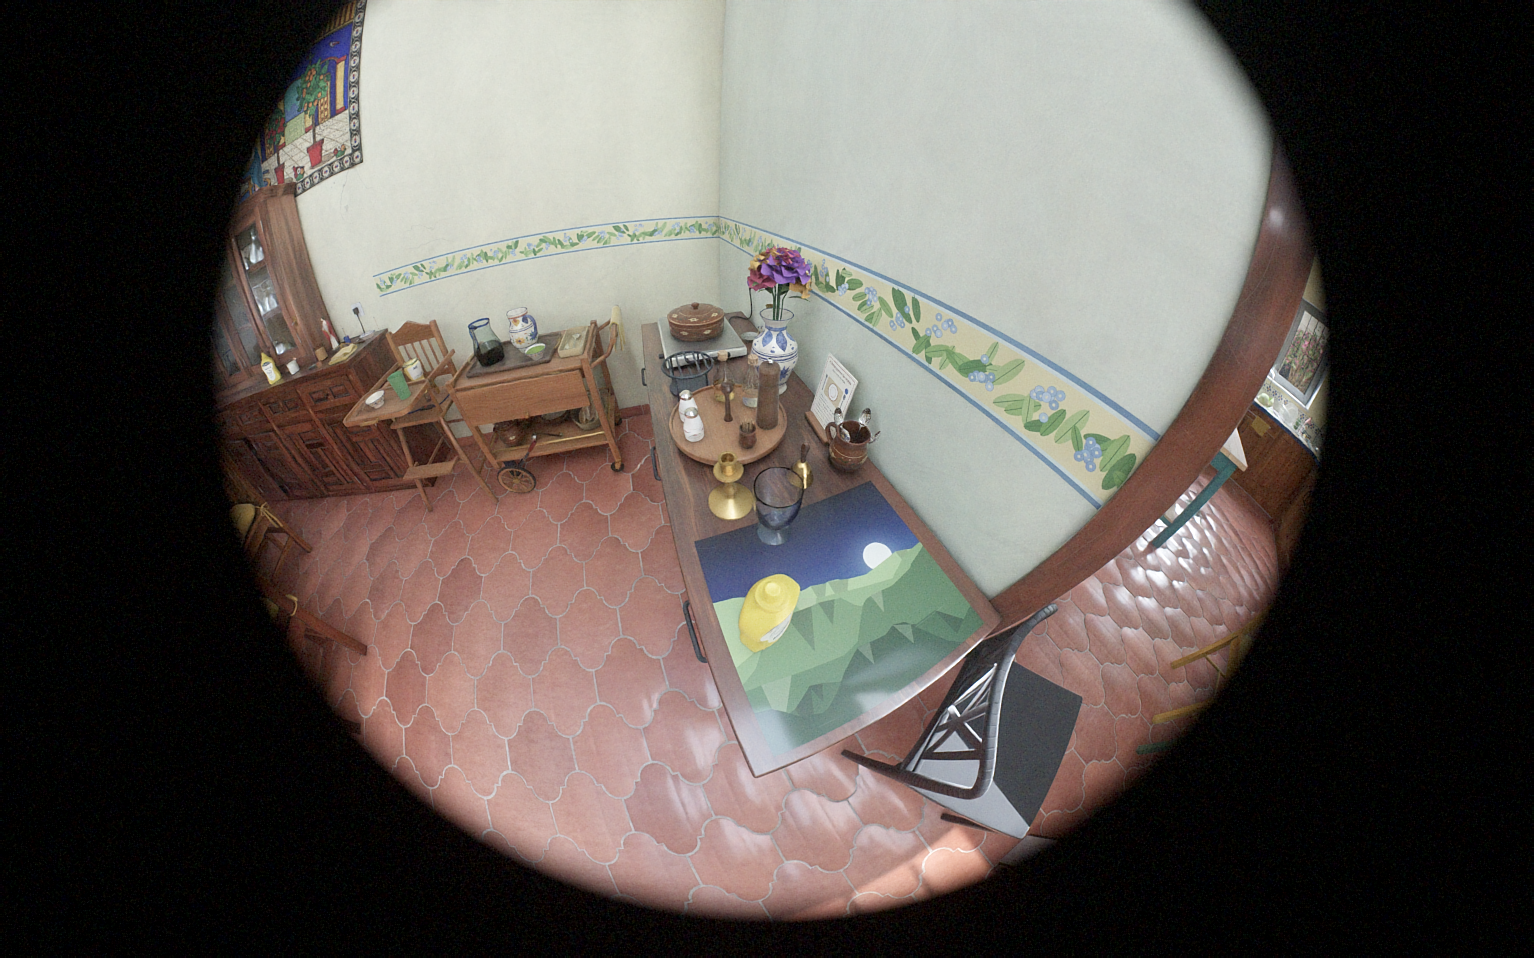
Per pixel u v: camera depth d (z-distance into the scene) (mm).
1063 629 805
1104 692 469
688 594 425
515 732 453
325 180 484
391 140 644
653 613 1011
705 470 659
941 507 526
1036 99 228
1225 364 109
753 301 1336
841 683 310
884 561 485
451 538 1040
